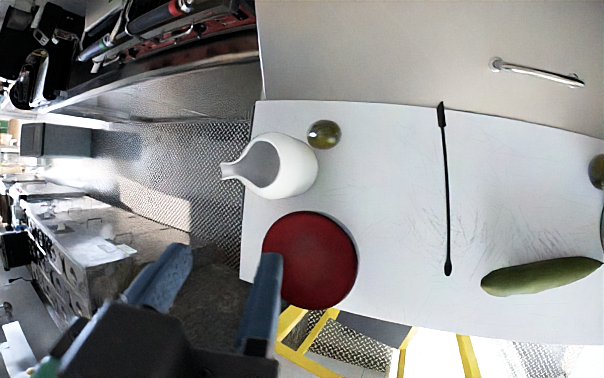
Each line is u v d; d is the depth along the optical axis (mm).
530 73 193
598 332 207
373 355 1337
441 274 288
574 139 221
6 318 784
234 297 1161
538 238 244
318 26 281
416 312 300
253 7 389
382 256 313
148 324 53
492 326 266
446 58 250
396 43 262
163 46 540
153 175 1884
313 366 348
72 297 867
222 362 64
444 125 275
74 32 691
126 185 2048
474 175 270
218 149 1623
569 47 181
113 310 54
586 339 214
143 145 1925
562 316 230
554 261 219
